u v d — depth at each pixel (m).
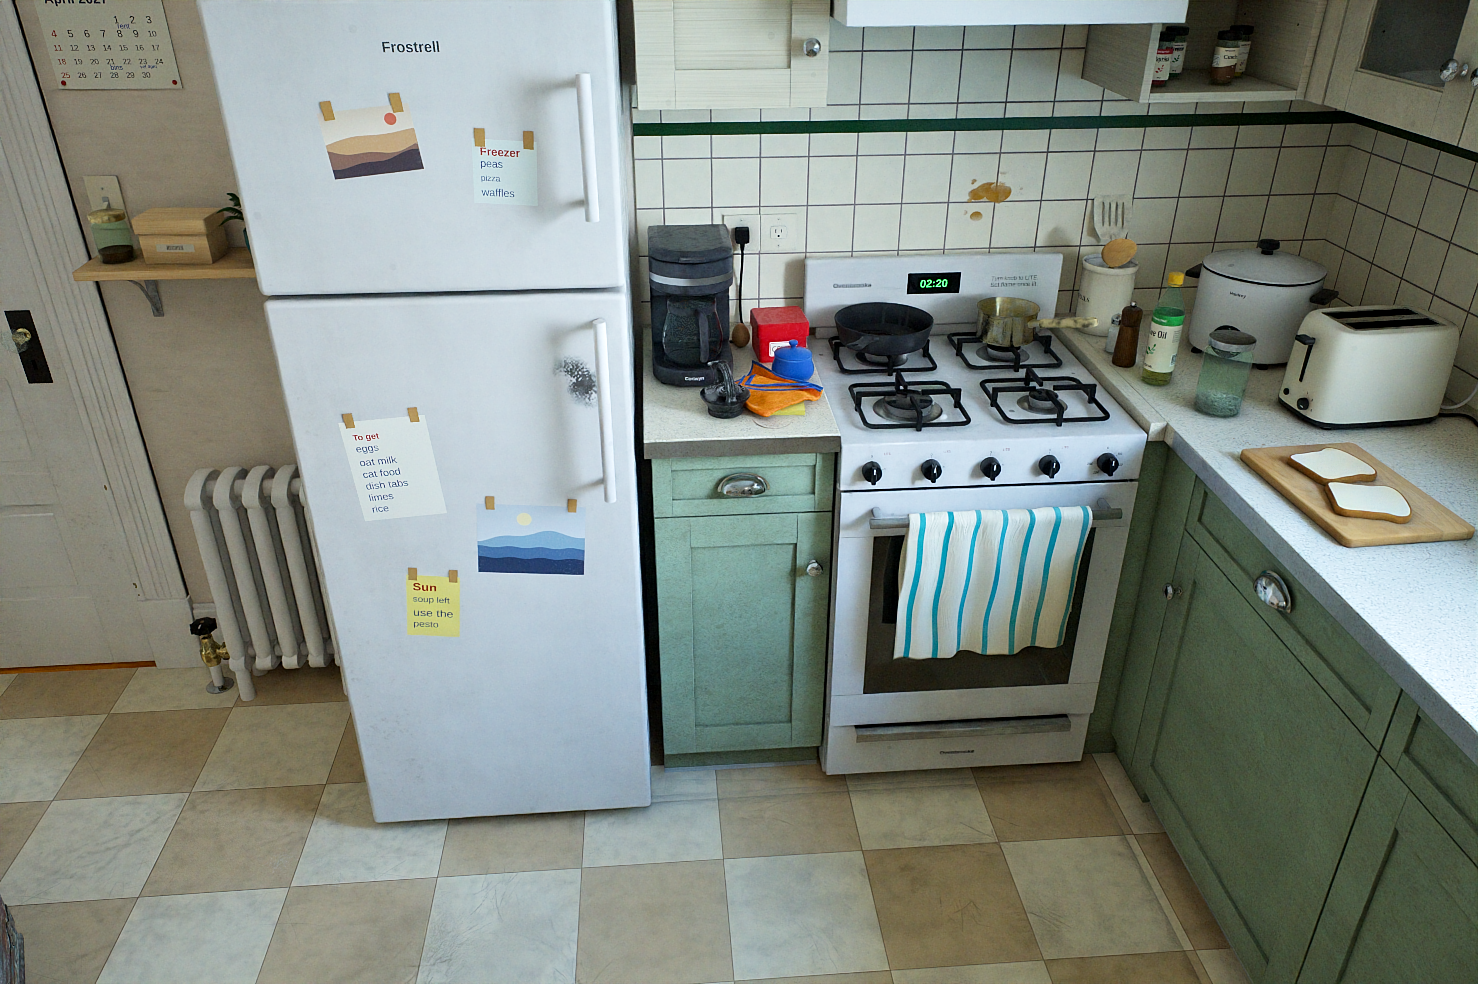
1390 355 2.040
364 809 2.490
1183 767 2.216
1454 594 1.622
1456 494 1.888
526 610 2.160
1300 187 2.573
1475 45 1.724
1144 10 1.927
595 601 2.163
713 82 2.059
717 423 2.138
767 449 2.099
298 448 1.958
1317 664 1.735
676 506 2.179
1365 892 1.640
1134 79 2.157
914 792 2.535
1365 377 2.054
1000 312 2.533
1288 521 1.807
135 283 2.394
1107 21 1.931
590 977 2.107
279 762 2.624
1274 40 2.225
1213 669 2.079
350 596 2.113
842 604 2.275
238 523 2.590
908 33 2.342
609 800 2.415
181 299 2.495
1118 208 2.548
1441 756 1.479
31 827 2.446
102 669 2.937
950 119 2.432
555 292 1.875
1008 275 2.558
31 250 2.398
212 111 2.313
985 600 2.210
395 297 1.852
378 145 1.723
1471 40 1.732
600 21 1.664
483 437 1.976
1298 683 1.789
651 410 2.191
